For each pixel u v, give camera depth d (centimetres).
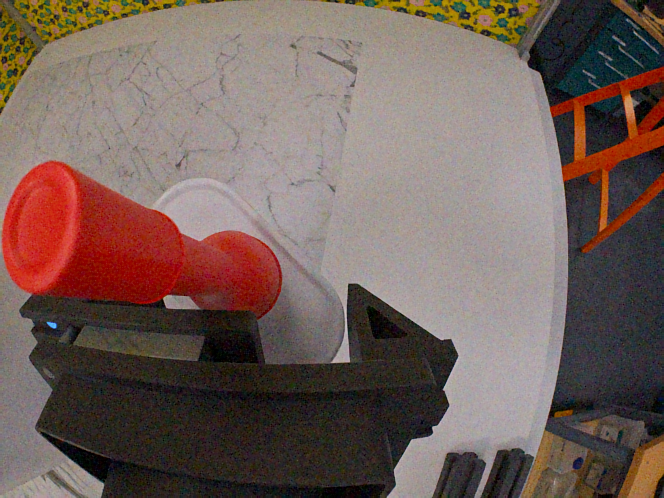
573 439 66.7
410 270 35.1
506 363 32.4
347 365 6.0
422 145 38.6
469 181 37.5
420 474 29.5
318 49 42.5
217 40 43.7
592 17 78.4
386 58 42.1
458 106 40.1
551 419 86.2
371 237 35.9
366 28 43.8
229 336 7.0
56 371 5.4
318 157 38.1
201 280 5.6
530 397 31.2
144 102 41.0
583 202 127.6
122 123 40.3
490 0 36.0
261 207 36.7
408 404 6.0
